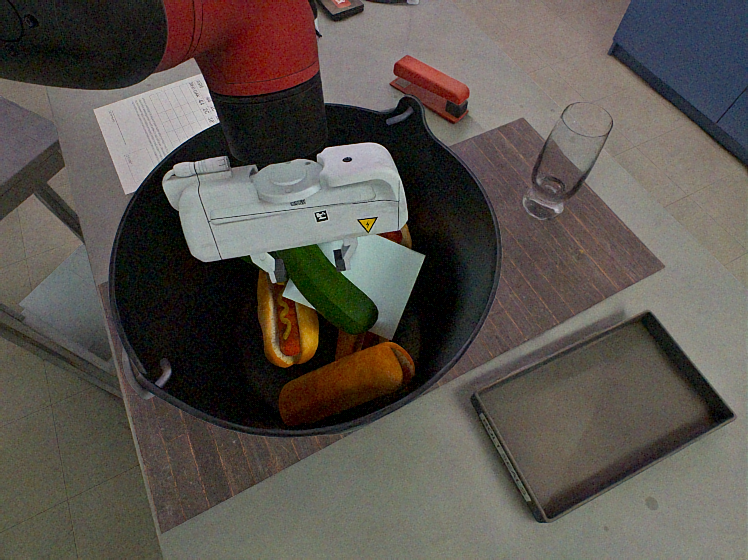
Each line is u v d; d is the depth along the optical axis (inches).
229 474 19.88
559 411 21.16
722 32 69.34
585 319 23.58
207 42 9.45
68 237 68.42
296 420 17.73
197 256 16.05
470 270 17.24
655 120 80.67
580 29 93.34
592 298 24.06
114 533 49.73
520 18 95.11
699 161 76.02
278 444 20.49
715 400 20.74
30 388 57.40
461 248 18.20
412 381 21.42
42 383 57.71
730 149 76.94
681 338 23.08
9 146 32.59
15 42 7.16
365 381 15.90
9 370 58.51
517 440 20.53
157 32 7.69
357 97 31.64
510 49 90.17
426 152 18.25
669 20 75.63
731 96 71.84
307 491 19.65
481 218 16.54
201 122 30.40
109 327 23.20
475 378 22.06
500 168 28.41
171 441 20.54
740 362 22.48
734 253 67.30
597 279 24.61
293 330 18.50
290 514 19.22
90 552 48.87
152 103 31.27
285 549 18.61
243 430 12.34
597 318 23.60
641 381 21.85
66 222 54.90
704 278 24.76
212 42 9.69
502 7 96.98
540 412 21.13
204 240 15.64
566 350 21.56
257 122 12.39
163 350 15.54
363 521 19.10
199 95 31.67
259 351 22.41
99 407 56.28
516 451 20.31
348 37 34.88
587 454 20.25
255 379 21.73
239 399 19.30
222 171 14.74
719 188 73.24
